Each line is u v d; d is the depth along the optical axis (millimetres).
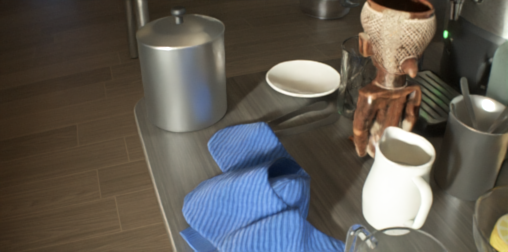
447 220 462
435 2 3484
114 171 1722
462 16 636
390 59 465
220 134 601
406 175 407
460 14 642
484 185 472
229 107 665
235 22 3019
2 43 2904
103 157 1796
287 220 426
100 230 1455
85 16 3250
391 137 457
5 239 1385
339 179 528
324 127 619
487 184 473
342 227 463
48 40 2885
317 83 711
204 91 589
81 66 2515
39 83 2355
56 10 3432
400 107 513
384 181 424
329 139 596
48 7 3522
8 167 1726
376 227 450
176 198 504
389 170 414
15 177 1673
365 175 533
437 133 595
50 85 2331
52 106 2142
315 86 703
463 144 458
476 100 501
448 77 697
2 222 1454
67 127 1982
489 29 589
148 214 1528
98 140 1897
